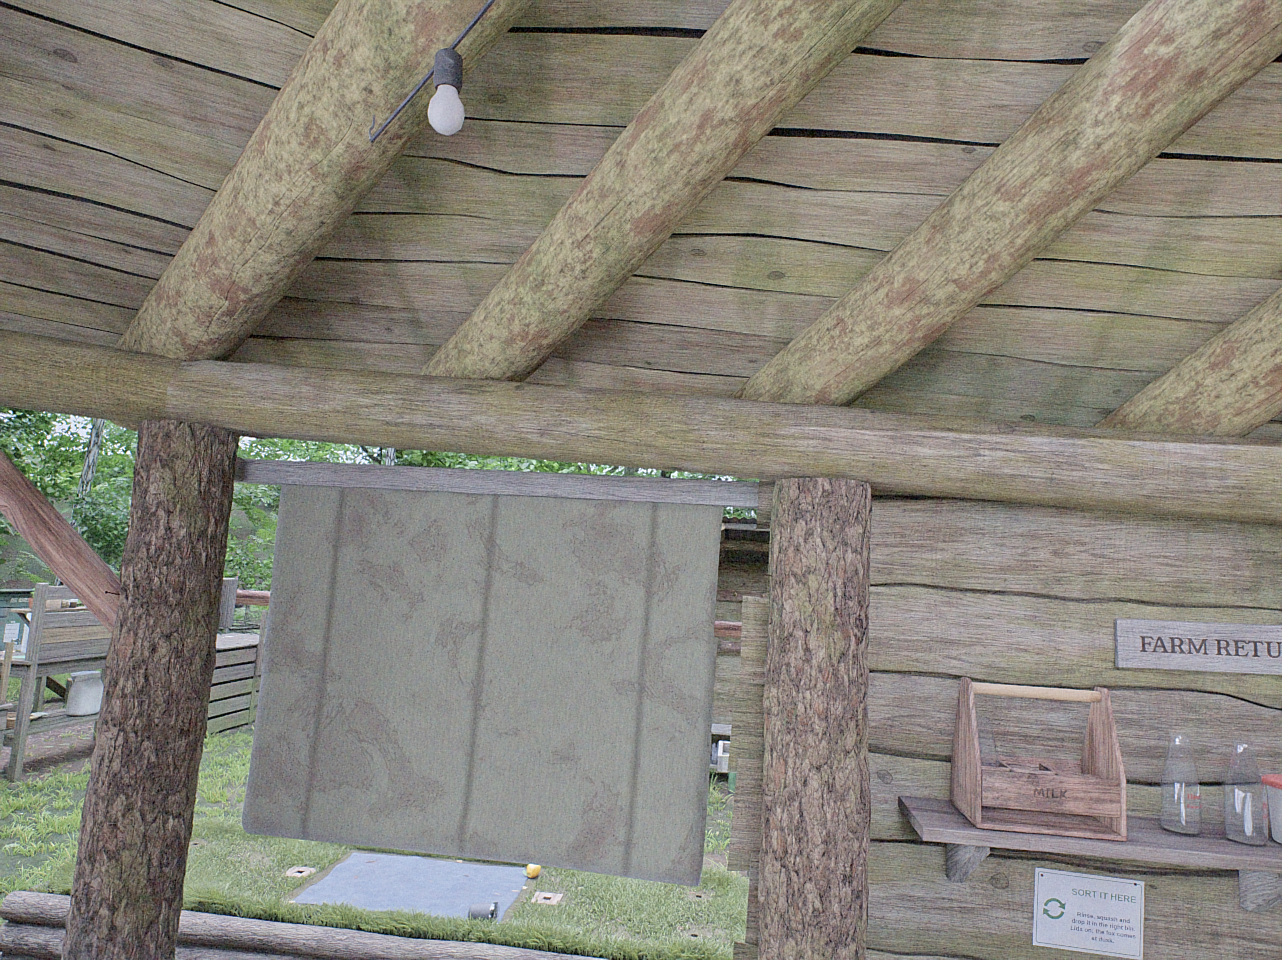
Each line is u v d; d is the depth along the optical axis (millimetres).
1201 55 1048
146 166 1596
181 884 1766
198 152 1563
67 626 6238
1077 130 1171
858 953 1525
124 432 38031
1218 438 1577
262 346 2132
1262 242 1446
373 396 1738
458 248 1730
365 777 1903
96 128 1500
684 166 1275
